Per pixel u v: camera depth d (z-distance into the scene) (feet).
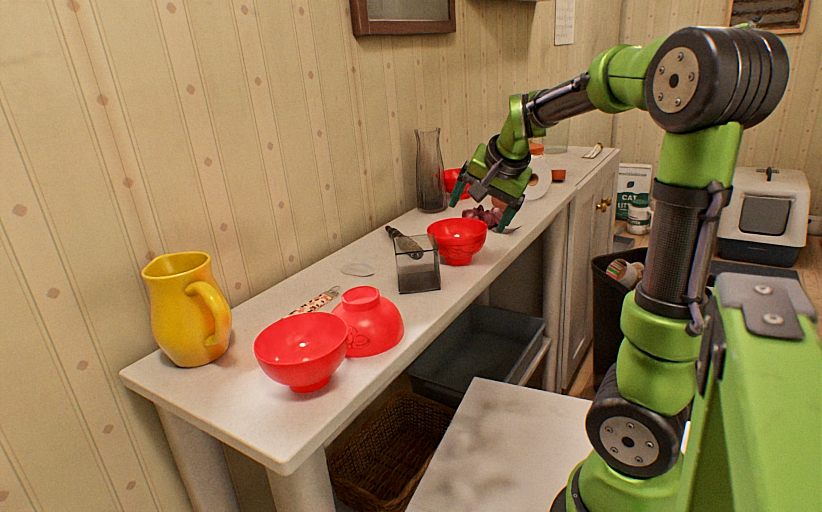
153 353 2.385
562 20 6.964
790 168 9.417
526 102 2.096
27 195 1.917
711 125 1.175
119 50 2.121
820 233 9.492
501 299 5.522
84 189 2.084
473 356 4.790
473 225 3.230
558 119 1.901
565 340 5.266
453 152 4.814
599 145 5.989
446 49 4.420
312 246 3.318
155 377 2.200
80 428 2.212
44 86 1.912
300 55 2.985
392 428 3.840
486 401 2.751
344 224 3.569
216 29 2.492
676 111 1.184
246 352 2.336
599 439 1.551
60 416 2.134
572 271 4.943
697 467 0.735
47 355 2.057
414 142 4.197
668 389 1.394
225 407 1.976
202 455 2.448
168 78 2.320
